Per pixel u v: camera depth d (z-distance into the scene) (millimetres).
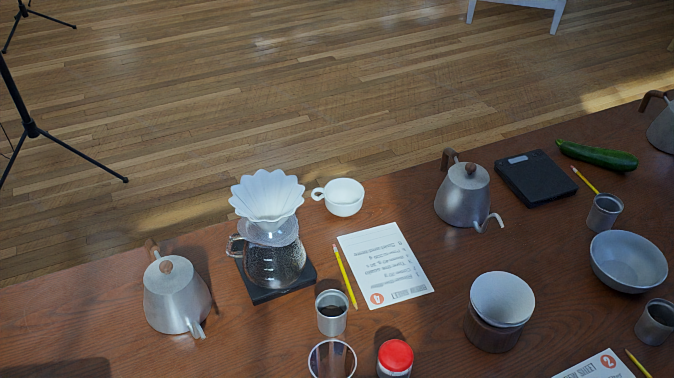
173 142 2887
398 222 1263
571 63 3492
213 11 3939
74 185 2648
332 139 2918
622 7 4063
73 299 1104
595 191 1335
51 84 3260
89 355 1016
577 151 1404
